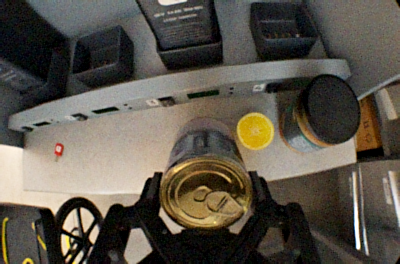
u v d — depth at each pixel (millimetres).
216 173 155
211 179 156
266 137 346
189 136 197
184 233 122
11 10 347
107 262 101
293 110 287
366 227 610
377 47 224
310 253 94
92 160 427
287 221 131
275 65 333
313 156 357
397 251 469
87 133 441
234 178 155
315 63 322
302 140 287
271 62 335
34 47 357
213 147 162
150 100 378
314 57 392
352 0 248
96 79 422
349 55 298
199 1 250
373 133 645
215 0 458
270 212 130
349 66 307
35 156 459
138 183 402
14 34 298
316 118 236
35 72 366
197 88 348
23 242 590
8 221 619
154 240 111
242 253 97
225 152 159
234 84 342
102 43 443
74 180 426
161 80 360
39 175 447
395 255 476
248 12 437
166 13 269
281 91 389
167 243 109
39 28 429
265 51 376
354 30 264
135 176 405
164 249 104
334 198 1008
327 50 379
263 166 371
